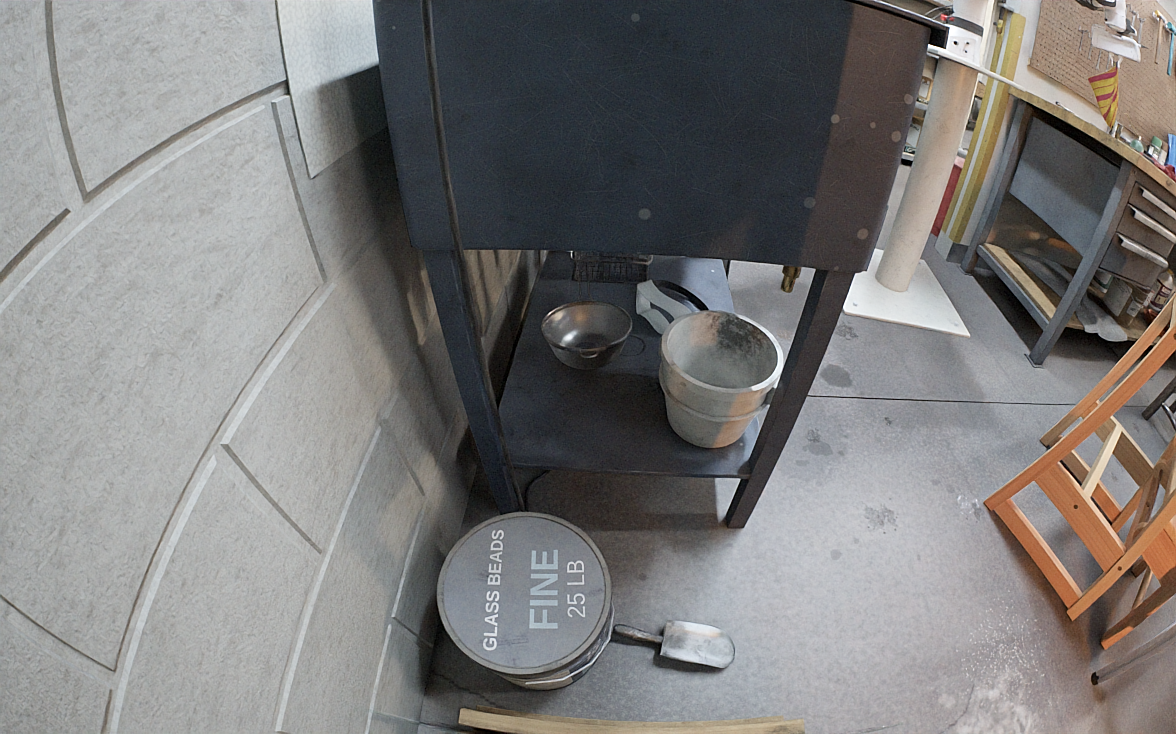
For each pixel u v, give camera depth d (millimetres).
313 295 399
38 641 68
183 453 231
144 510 187
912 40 292
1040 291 1363
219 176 243
